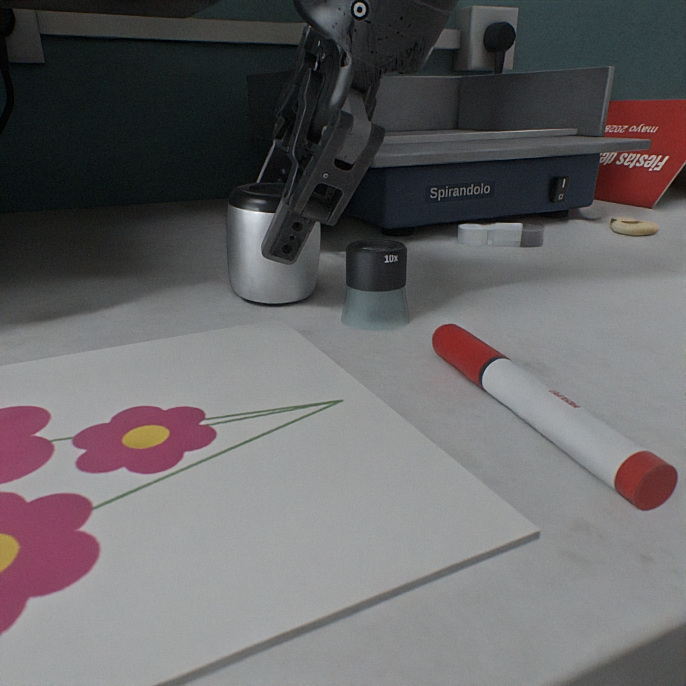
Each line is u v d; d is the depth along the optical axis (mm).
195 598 155
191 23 725
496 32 850
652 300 389
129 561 168
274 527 181
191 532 179
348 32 279
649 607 156
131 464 213
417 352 313
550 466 215
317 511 187
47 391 267
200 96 771
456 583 164
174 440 227
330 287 423
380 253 329
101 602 155
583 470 213
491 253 511
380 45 282
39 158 718
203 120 782
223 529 180
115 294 411
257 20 770
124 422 241
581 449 207
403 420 240
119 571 165
